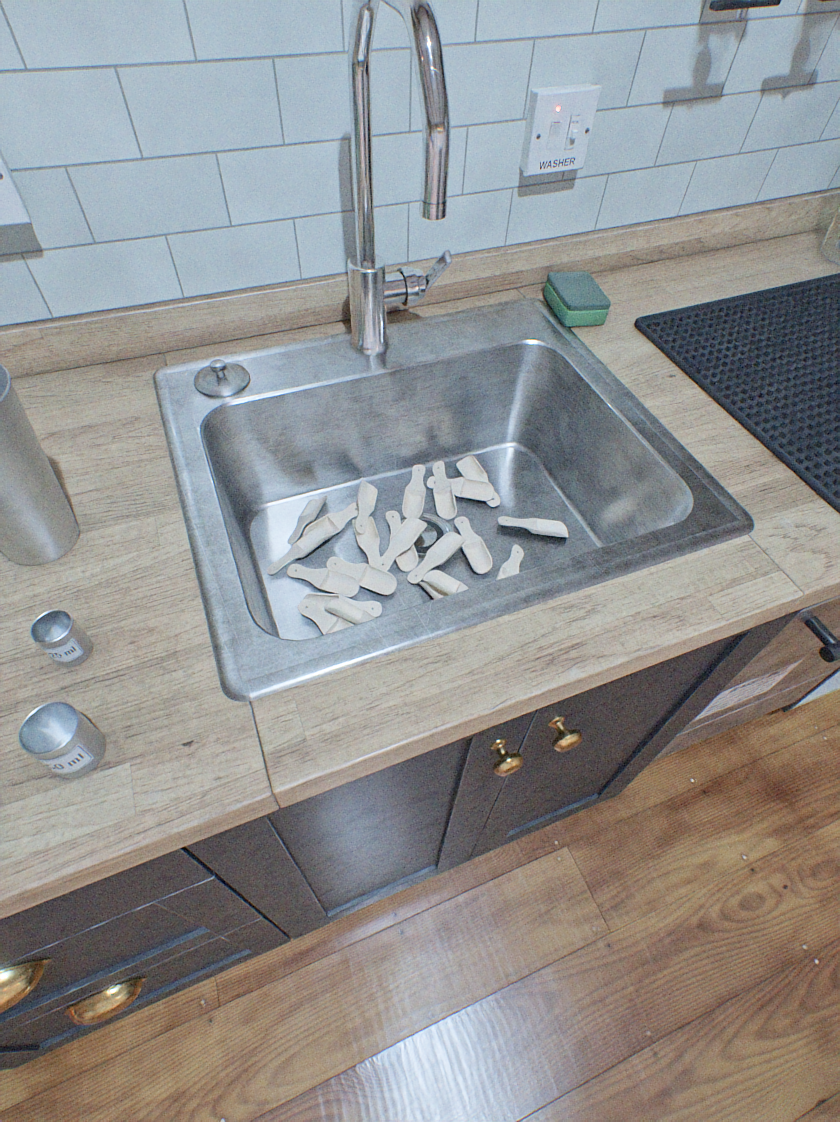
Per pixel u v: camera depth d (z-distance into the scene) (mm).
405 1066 1069
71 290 702
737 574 593
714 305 892
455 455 930
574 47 710
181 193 670
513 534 839
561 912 1219
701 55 773
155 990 990
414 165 739
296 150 681
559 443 870
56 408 711
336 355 791
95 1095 1036
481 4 646
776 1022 1126
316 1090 1046
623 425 734
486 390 864
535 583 576
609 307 839
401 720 490
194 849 536
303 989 1130
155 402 724
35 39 545
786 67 829
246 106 634
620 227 916
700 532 622
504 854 1280
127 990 822
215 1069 1059
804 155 948
